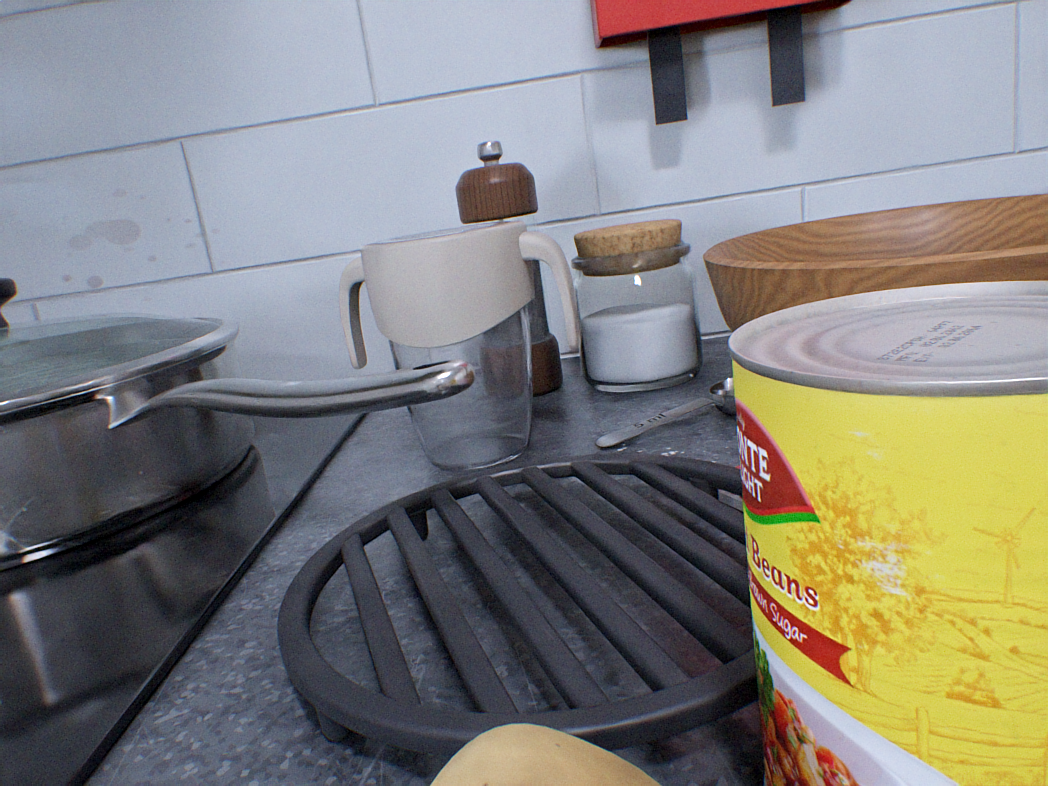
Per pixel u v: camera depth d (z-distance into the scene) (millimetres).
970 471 107
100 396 358
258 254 607
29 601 313
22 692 248
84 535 361
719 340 596
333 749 207
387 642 220
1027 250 309
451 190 589
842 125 565
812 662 133
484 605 267
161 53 573
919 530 113
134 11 566
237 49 570
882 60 553
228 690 241
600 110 569
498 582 244
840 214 581
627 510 288
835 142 568
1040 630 110
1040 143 562
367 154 585
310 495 399
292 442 480
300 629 233
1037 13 541
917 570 114
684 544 250
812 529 125
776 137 569
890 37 549
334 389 290
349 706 194
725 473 300
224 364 437
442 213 593
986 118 559
